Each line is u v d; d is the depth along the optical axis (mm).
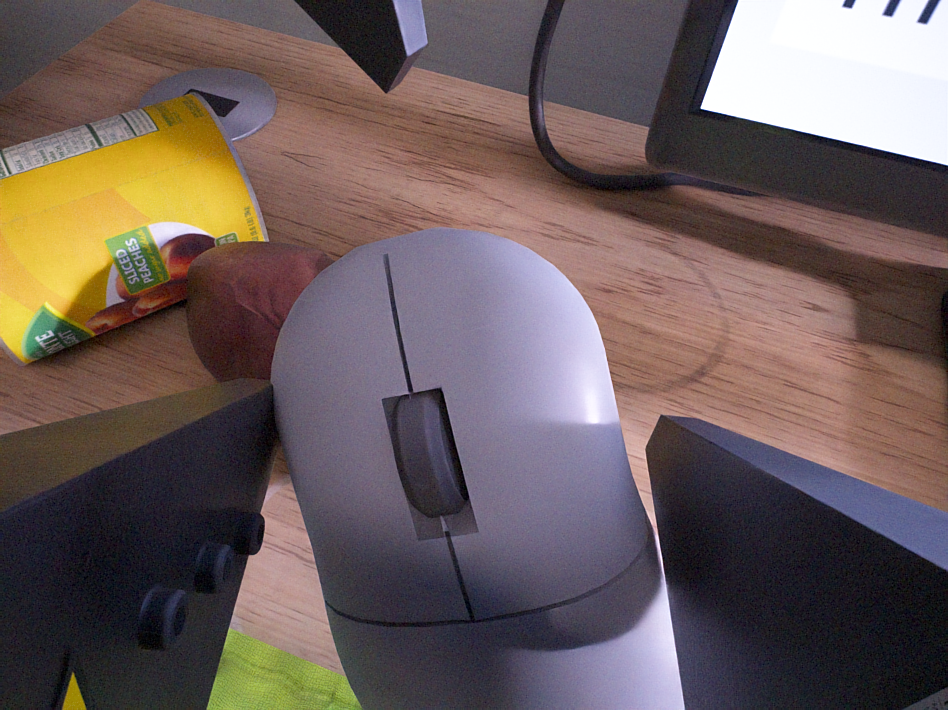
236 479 95
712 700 86
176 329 294
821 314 321
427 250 101
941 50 157
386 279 101
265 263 239
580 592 100
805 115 176
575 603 100
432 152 377
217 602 91
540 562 98
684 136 191
